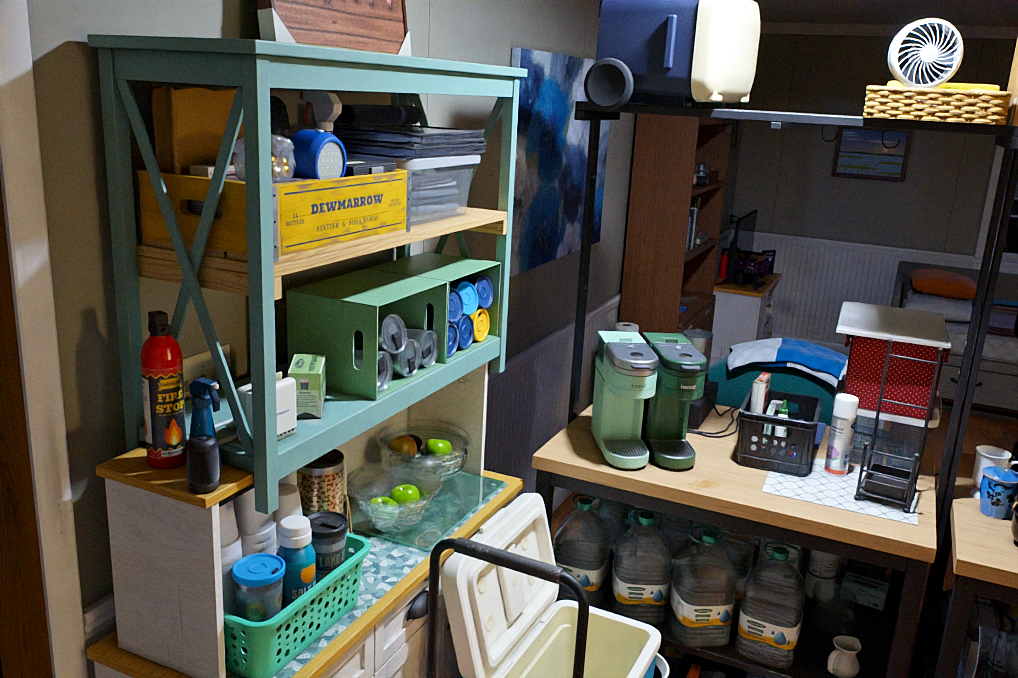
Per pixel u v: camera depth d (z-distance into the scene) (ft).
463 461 7.907
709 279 16.293
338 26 6.210
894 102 6.354
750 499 7.063
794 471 7.540
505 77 6.800
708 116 6.993
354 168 5.334
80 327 4.963
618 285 14.421
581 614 5.226
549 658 7.363
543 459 7.664
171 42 4.390
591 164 7.919
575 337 8.370
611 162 13.081
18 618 5.190
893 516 6.888
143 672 5.073
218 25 5.546
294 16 5.777
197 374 5.846
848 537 6.683
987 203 20.026
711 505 7.096
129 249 4.965
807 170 21.548
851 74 20.660
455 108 8.500
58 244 4.748
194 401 4.758
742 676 8.098
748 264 21.609
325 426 5.375
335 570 5.433
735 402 11.819
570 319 12.529
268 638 4.943
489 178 9.422
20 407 4.733
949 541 8.368
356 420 5.629
